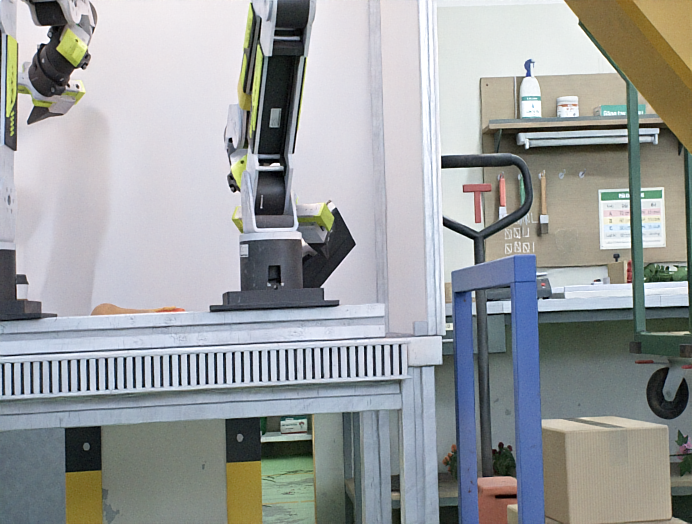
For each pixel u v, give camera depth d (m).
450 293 5.690
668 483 3.178
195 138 2.477
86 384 1.825
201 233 2.473
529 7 6.404
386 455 2.438
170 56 2.477
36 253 2.440
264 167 1.962
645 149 6.405
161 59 2.475
